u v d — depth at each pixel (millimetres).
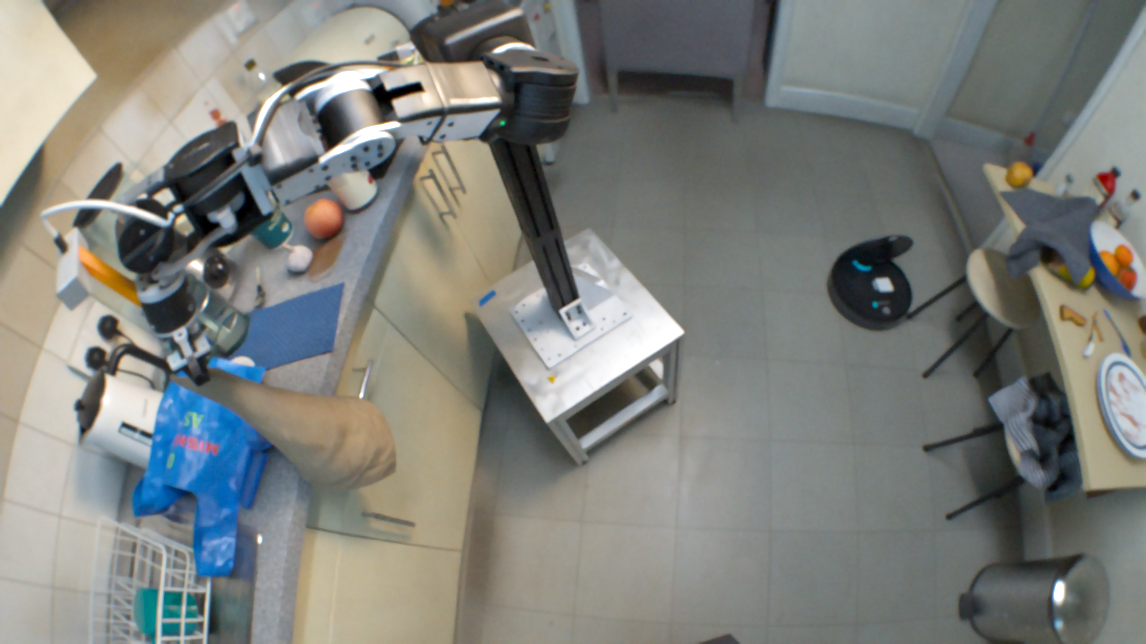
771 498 1418
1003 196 871
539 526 1445
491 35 421
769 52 1826
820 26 1554
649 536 1410
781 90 1960
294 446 506
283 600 535
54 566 404
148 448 537
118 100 412
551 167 1988
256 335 682
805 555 1349
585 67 1985
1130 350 708
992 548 1279
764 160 1916
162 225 225
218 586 541
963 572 1268
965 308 1591
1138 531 743
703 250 1751
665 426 1524
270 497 581
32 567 346
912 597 1265
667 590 1351
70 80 191
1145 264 704
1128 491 805
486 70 371
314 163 282
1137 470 617
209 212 253
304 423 504
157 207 227
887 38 1513
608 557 1397
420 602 1027
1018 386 990
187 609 483
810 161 1904
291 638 540
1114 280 679
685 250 1757
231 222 269
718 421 1515
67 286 161
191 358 305
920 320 1586
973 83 1575
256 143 241
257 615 520
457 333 1209
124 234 201
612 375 1080
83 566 480
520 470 1511
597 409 1561
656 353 1105
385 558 885
